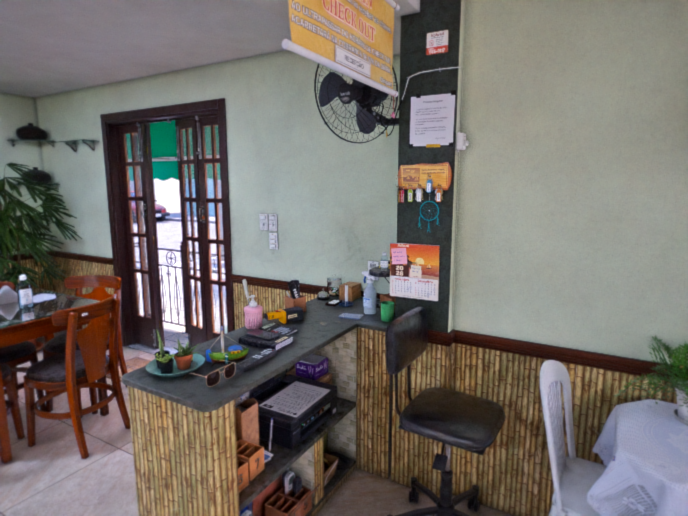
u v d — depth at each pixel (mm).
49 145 4438
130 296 4238
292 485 2008
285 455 1880
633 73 1617
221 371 1680
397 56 2527
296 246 3075
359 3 1425
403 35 1957
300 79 2870
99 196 4138
